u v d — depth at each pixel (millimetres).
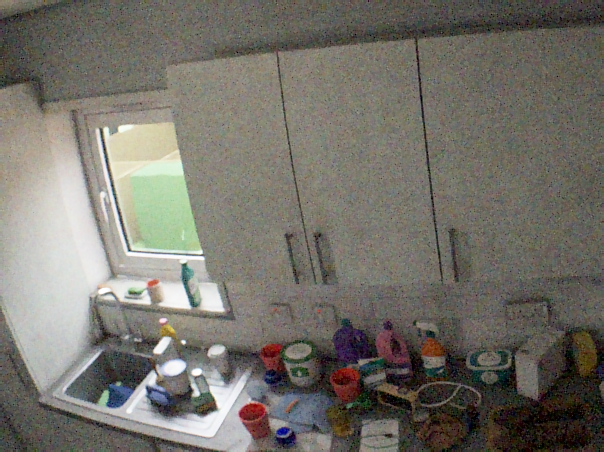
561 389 1778
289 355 1818
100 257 2108
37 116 1770
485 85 1482
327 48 1460
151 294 1964
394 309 1967
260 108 1490
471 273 1588
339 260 1580
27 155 1687
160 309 1995
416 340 1995
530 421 1580
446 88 1483
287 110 1492
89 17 1750
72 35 1762
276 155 1517
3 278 1429
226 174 1528
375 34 1782
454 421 1594
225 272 1593
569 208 1551
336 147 1513
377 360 1798
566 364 1922
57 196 1859
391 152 1516
